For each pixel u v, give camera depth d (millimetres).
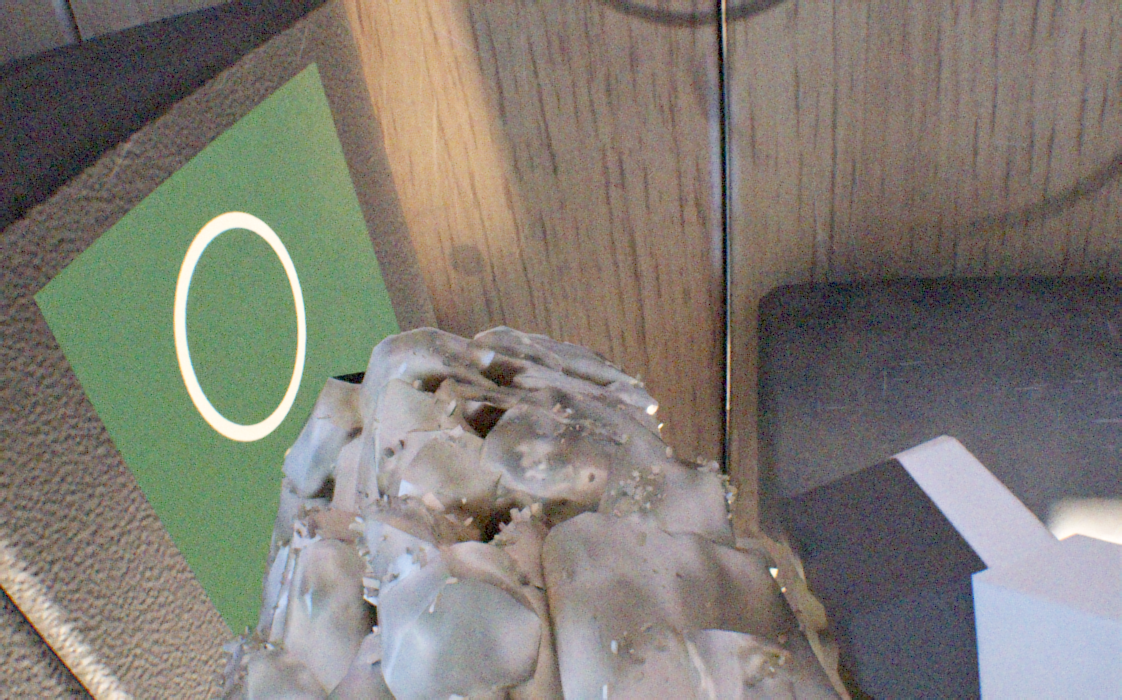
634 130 184
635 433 80
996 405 147
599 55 176
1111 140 161
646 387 224
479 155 195
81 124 112
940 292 163
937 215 180
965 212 178
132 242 113
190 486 124
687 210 193
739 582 60
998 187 173
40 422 97
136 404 113
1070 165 167
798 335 163
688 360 217
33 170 99
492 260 211
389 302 193
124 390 111
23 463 94
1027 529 51
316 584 65
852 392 155
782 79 170
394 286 197
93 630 102
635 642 50
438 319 225
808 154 179
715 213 192
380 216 191
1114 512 146
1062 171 168
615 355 220
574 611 53
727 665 50
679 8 167
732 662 50
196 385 126
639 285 207
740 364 214
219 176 133
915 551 53
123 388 111
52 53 186
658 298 208
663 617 53
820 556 56
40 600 95
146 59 143
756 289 200
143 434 114
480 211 203
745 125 178
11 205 94
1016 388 147
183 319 124
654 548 60
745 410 222
